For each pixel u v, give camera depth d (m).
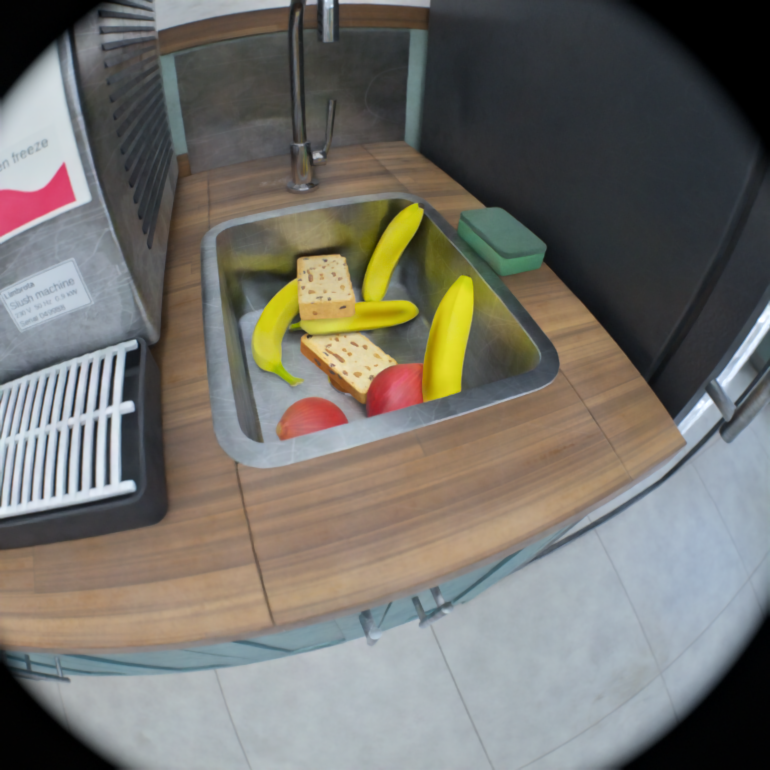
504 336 0.412
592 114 0.311
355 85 0.590
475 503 0.269
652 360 0.347
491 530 0.256
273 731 0.754
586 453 0.292
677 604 0.917
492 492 0.274
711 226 0.233
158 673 0.708
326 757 0.712
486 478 0.281
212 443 0.294
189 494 0.267
